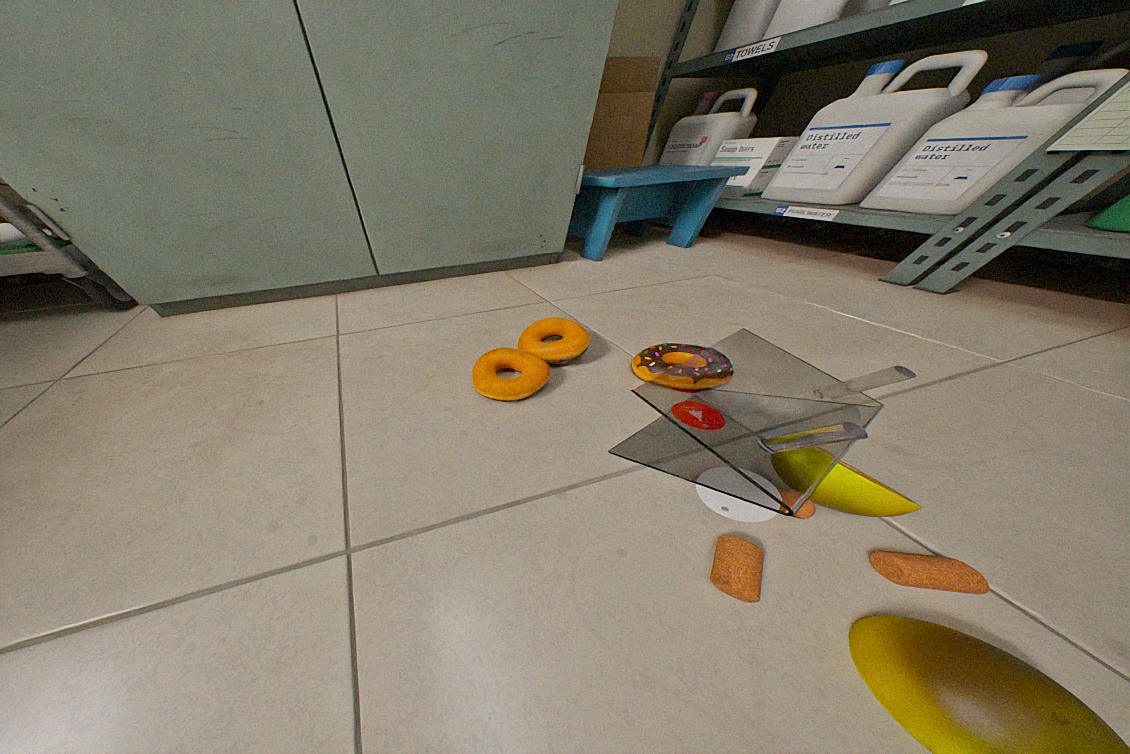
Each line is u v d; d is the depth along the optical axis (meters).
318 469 0.301
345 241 0.590
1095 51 0.551
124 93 0.384
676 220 0.839
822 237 0.873
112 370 0.469
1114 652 0.173
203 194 0.479
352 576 0.224
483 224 0.638
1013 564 0.210
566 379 0.399
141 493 0.288
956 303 0.517
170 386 0.427
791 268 0.686
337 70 0.417
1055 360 0.384
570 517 0.251
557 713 0.164
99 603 0.216
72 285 0.833
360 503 0.269
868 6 0.673
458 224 0.624
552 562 0.224
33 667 0.190
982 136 0.485
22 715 0.173
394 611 0.205
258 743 0.161
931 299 0.533
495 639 0.190
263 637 0.197
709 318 0.515
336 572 0.225
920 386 0.360
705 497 0.256
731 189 0.820
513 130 0.525
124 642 0.198
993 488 0.254
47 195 0.434
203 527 0.258
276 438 0.338
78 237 0.478
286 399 0.392
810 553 0.221
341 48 0.403
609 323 0.517
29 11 0.325
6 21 0.326
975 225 0.495
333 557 0.236
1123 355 0.386
